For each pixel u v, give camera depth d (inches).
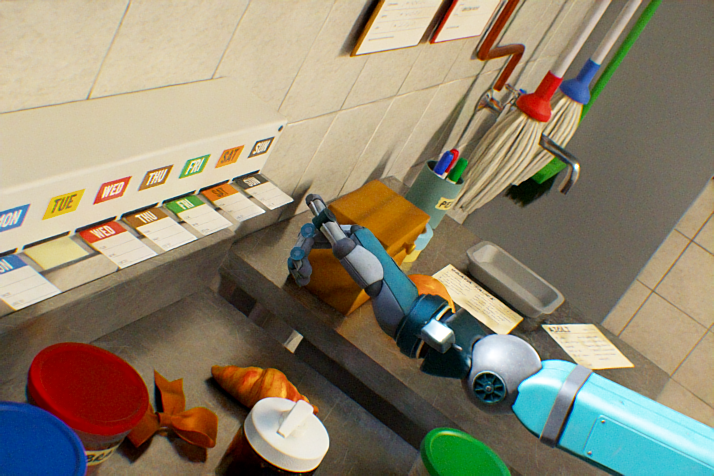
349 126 63.63
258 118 43.42
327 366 60.55
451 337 37.07
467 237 75.89
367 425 54.77
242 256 58.54
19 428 38.02
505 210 113.61
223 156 41.62
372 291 40.56
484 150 80.18
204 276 56.63
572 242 111.33
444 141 85.83
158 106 39.80
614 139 107.23
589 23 76.42
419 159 82.75
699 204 129.68
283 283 58.29
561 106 89.75
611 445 37.60
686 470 36.66
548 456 56.82
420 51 65.94
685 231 131.08
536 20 85.85
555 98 90.24
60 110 35.86
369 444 53.51
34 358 41.26
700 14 101.34
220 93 43.64
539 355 66.09
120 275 48.58
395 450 54.16
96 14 34.91
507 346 39.25
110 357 43.53
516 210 113.11
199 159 39.93
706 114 103.07
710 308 131.84
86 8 34.25
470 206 80.83
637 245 108.58
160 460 45.38
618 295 110.52
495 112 86.87
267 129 43.67
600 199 109.13
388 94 66.02
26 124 34.00
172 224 38.85
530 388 38.48
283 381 51.35
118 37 36.86
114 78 38.32
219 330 55.35
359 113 63.65
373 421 55.32
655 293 134.29
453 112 82.35
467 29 68.71
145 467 44.61
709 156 103.79
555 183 110.72
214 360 53.02
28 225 32.63
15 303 30.94
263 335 56.94
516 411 38.90
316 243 42.29
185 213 39.96
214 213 41.03
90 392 41.35
